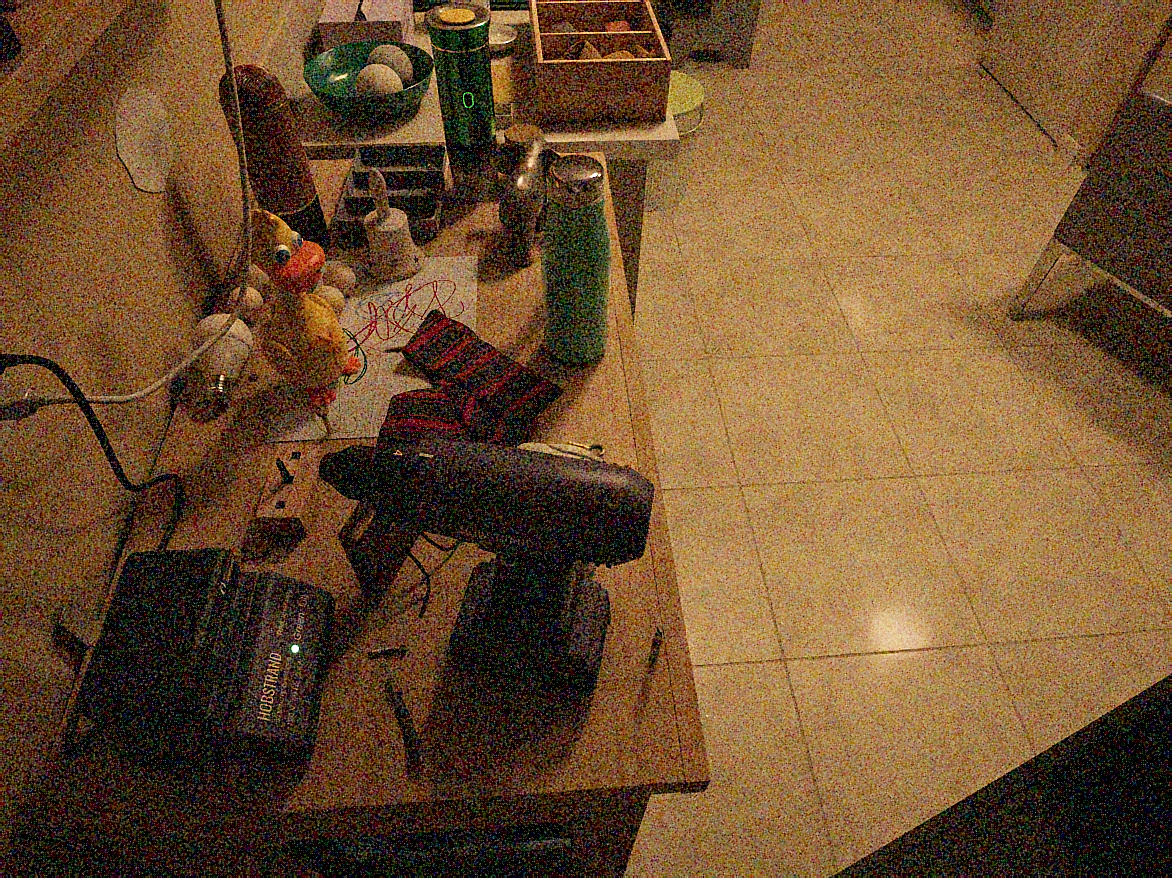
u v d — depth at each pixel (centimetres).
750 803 135.9
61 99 60.7
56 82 34.4
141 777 53.2
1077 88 280.3
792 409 199.2
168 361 77.2
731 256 242.1
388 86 108.1
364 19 124.6
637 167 116.3
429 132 111.2
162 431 75.3
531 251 94.3
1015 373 209.9
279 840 60.5
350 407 76.5
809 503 179.5
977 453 190.6
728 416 197.1
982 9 386.6
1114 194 183.3
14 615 52.7
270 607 55.3
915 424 196.6
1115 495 182.8
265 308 86.4
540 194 90.3
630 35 116.5
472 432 74.0
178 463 71.6
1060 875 57.9
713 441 191.5
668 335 217.0
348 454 44.2
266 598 55.5
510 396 76.7
